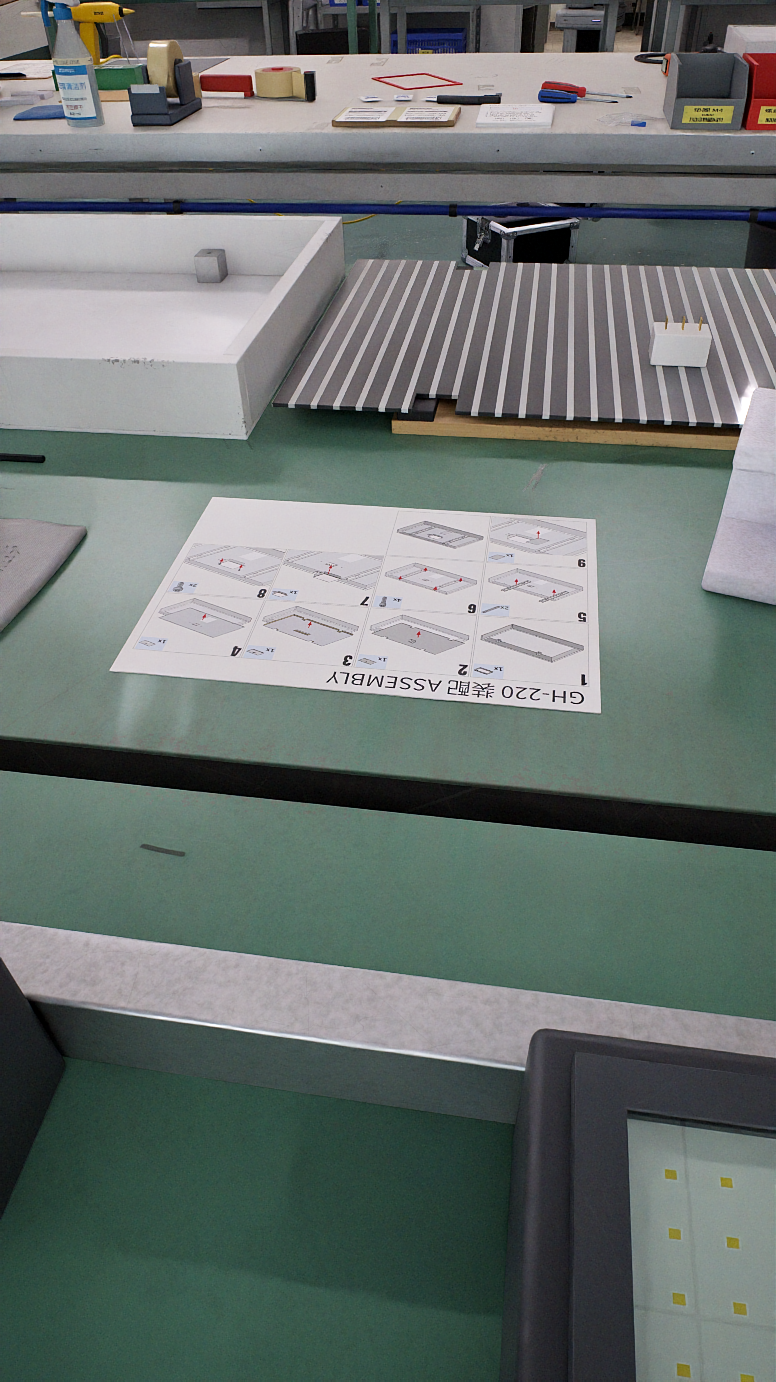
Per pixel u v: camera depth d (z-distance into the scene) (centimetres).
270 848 35.3
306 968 26.9
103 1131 27.3
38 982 26.7
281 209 185.9
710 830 37.4
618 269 81.0
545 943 31.8
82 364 59.9
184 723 40.8
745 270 80.0
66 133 180.7
